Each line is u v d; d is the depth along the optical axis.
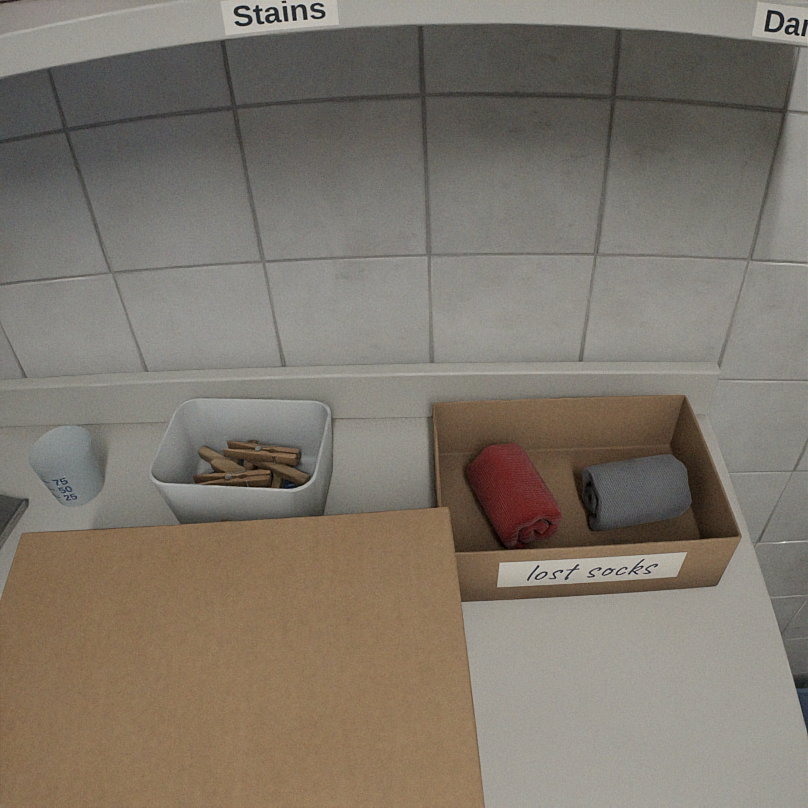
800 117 0.509
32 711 0.371
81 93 0.523
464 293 0.666
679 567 0.550
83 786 0.340
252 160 0.572
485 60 0.503
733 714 0.494
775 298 0.646
